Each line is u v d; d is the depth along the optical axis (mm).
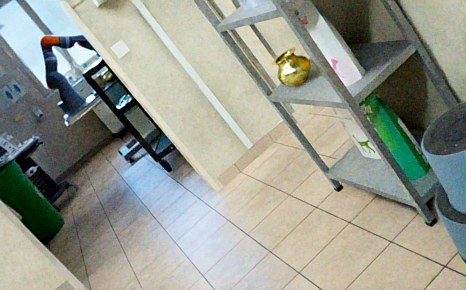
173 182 4219
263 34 3551
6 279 2981
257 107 3564
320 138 3205
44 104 7088
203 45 3402
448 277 1694
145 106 3286
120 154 5948
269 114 3599
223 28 2230
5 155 5828
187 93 3380
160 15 3289
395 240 2011
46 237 5005
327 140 3122
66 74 7243
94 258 3879
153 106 3304
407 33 1855
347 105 1789
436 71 1911
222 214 3162
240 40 3440
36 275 3042
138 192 4575
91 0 3130
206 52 3412
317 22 1824
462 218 1559
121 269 3399
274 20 3575
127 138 6838
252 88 3543
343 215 2371
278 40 3594
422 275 1773
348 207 2400
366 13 2063
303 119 3631
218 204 3320
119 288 3174
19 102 6968
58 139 7180
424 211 1926
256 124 3567
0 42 6923
